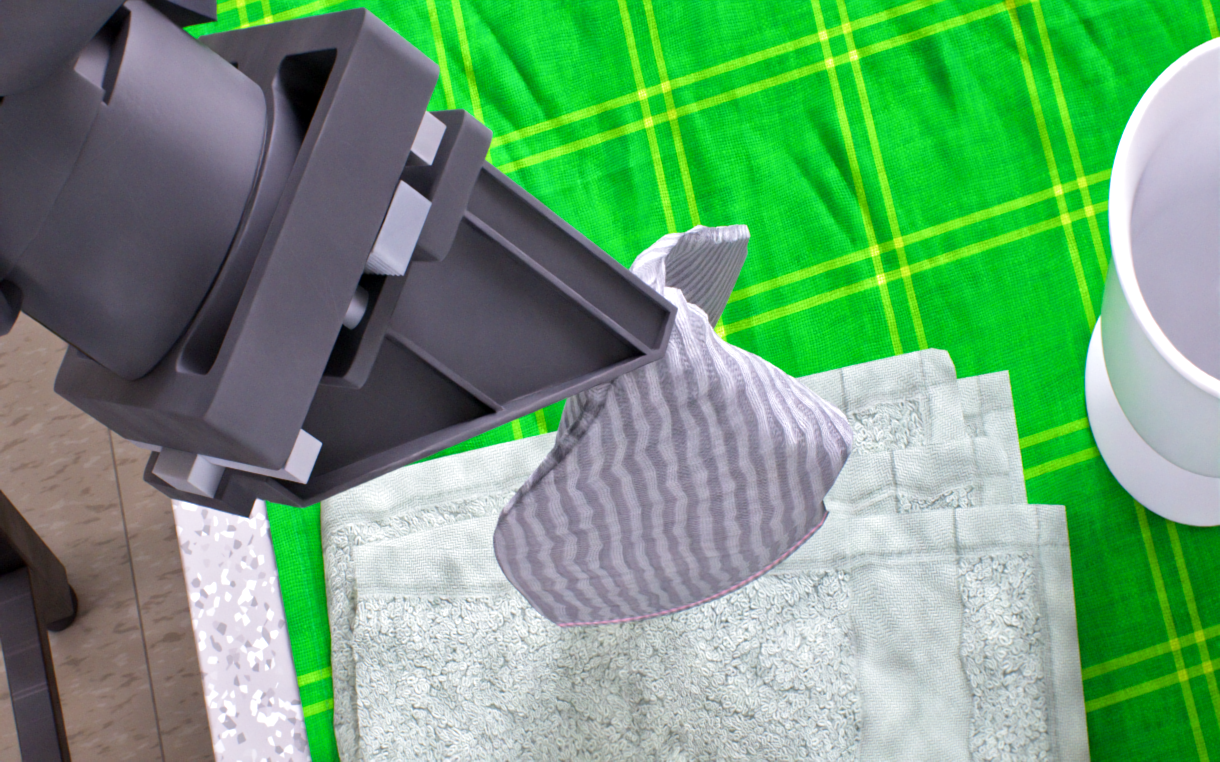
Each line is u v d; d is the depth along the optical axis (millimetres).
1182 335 801
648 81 856
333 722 815
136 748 1747
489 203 601
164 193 542
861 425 818
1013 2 855
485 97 857
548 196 849
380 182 540
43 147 529
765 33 857
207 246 547
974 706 789
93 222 538
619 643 800
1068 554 804
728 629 799
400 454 584
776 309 836
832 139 848
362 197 538
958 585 798
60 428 1799
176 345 554
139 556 1776
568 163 851
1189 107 728
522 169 851
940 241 838
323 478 581
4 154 527
